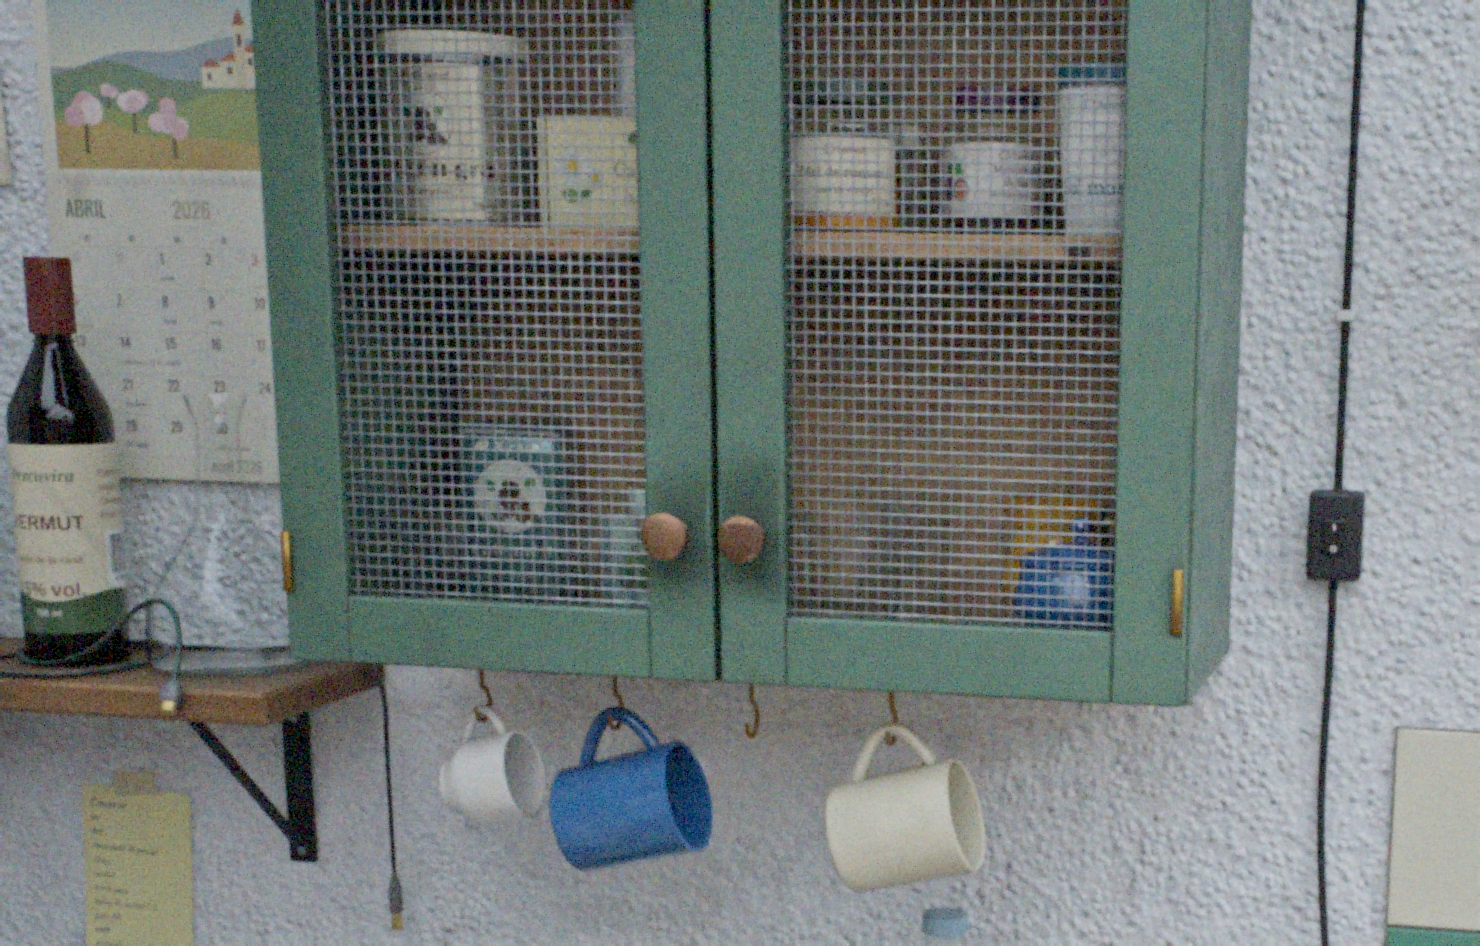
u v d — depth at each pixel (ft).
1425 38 4.932
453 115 4.798
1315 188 5.049
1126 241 4.353
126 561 5.846
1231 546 5.222
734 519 4.540
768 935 5.721
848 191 4.663
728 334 4.550
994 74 5.101
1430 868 5.309
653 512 4.667
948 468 5.326
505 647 4.800
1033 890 5.555
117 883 6.053
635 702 5.652
